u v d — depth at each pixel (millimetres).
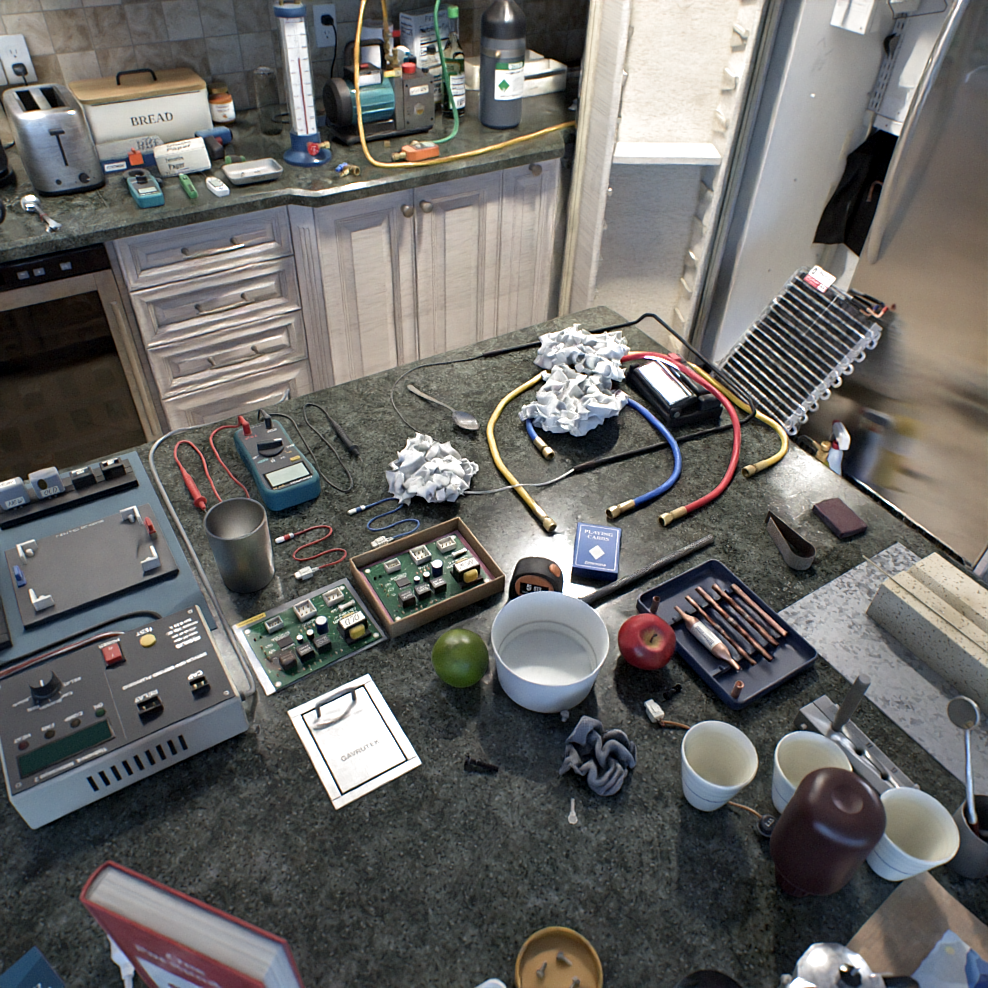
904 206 2126
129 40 2291
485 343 1610
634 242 2667
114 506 1234
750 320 2999
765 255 2815
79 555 1145
